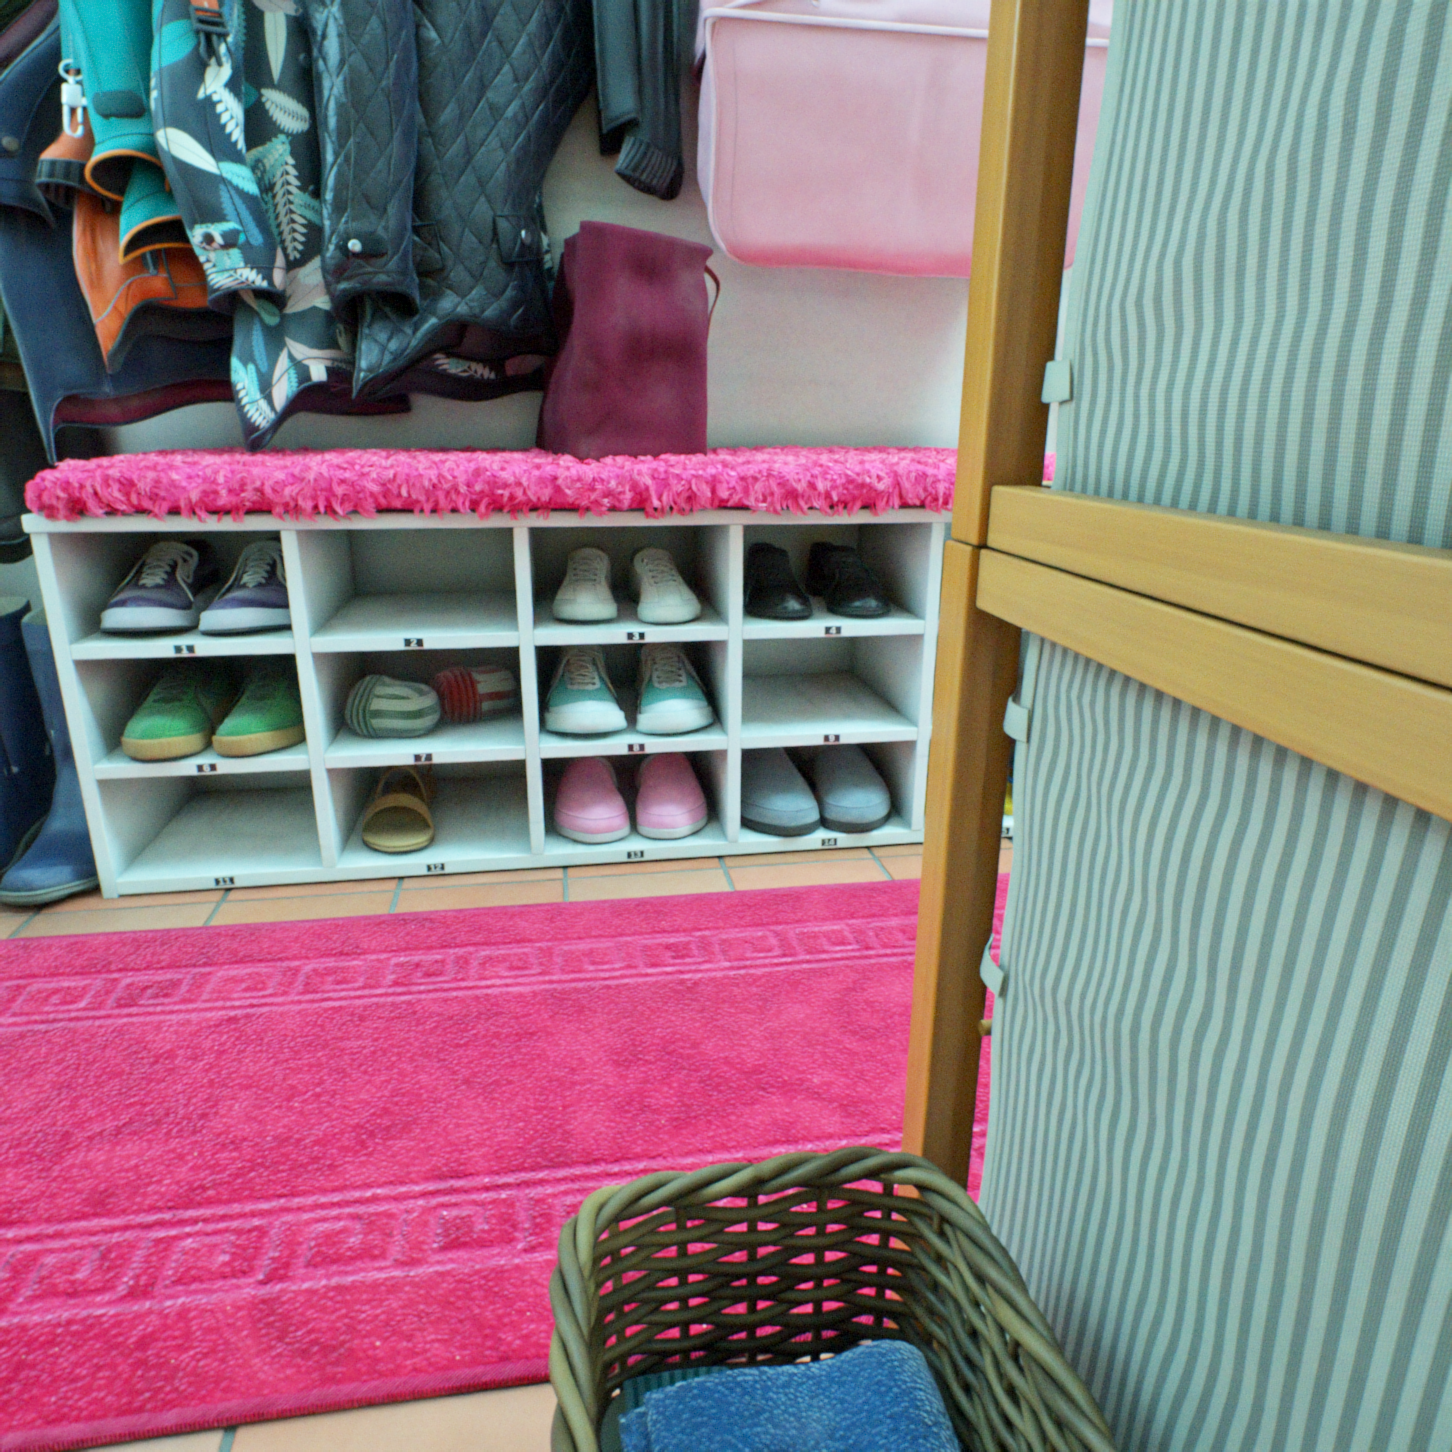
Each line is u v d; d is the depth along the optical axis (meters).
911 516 1.201
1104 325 0.376
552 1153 0.773
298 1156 0.769
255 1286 0.651
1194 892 0.333
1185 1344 0.354
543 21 1.150
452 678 1.268
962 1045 0.525
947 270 1.258
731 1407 0.403
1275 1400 0.309
